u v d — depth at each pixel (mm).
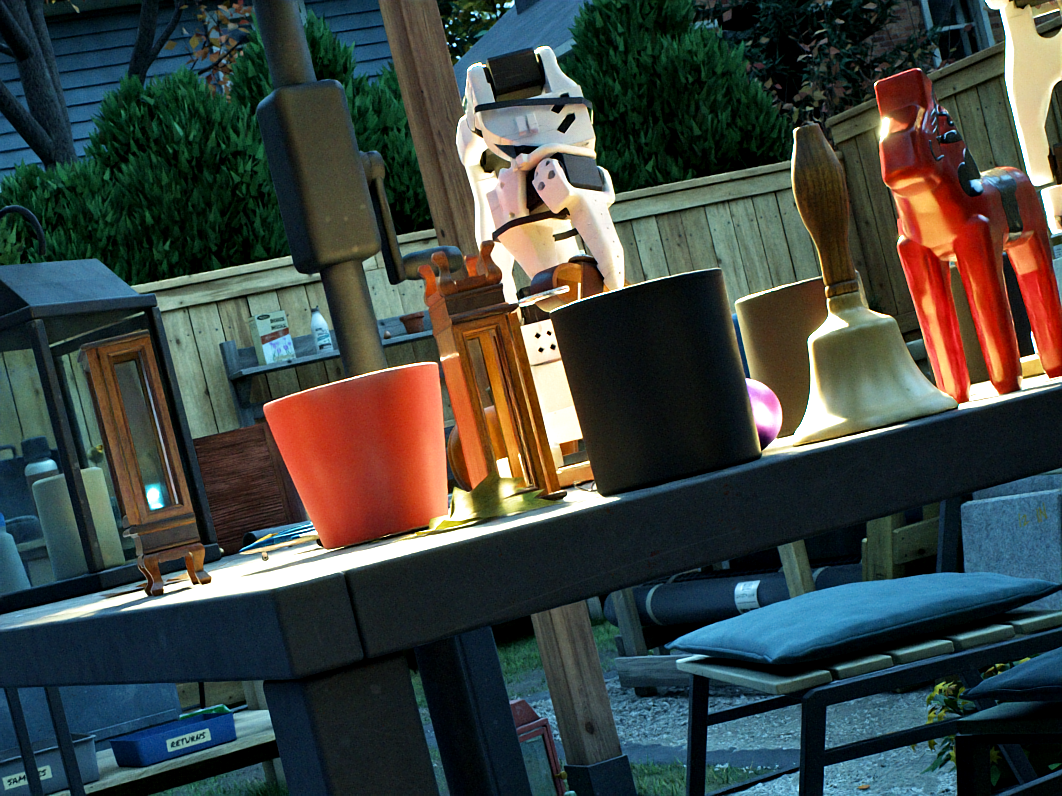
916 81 1029
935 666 2148
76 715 6251
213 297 8361
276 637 811
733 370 928
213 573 1377
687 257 9234
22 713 3627
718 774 4177
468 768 1696
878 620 2207
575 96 1196
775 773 4023
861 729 4300
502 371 1128
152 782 5058
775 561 5605
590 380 934
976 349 1519
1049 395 952
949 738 2831
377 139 9643
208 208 9378
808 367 1242
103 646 1044
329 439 1140
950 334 1050
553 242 1208
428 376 1155
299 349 8412
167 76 9537
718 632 2440
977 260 1031
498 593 839
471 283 1076
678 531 873
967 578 2274
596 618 8153
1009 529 4263
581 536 855
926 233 1043
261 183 9288
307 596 808
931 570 4706
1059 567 4127
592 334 927
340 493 1147
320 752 812
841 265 991
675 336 914
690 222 9253
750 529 886
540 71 1213
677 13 10674
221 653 877
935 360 1056
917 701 4499
